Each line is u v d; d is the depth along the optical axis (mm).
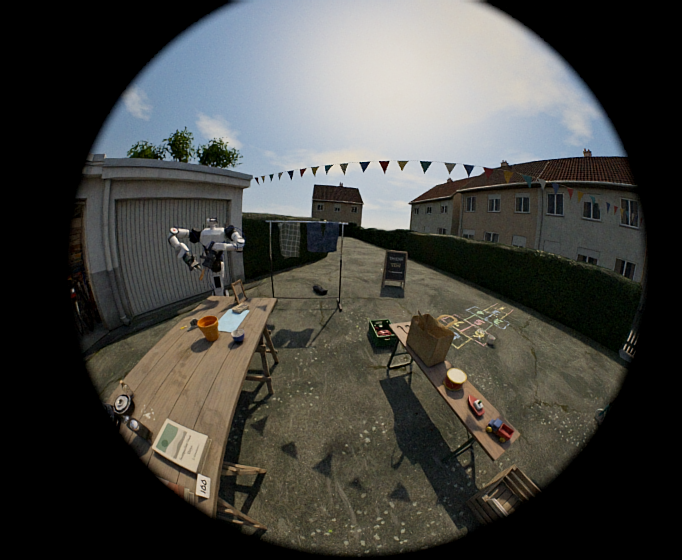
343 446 754
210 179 2162
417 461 607
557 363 1044
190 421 255
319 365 1579
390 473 541
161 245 1695
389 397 1225
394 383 1392
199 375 481
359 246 12542
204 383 455
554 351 1278
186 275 2268
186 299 2254
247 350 762
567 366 896
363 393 1270
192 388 397
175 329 692
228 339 802
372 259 7761
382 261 7464
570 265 1822
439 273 5983
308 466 563
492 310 2920
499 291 3904
